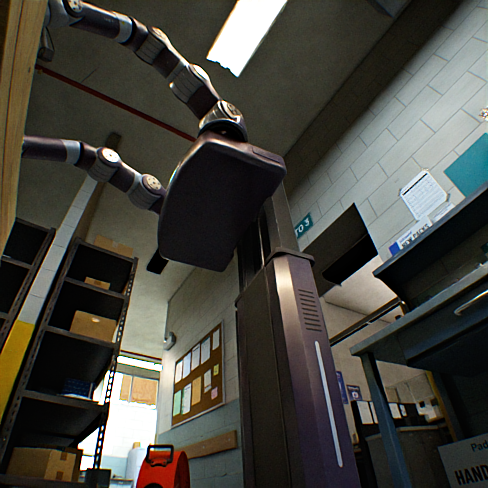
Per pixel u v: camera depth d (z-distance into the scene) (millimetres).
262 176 742
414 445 2825
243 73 2650
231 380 2668
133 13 2208
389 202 1820
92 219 3806
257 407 564
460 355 822
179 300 4771
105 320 1917
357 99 2469
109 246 2348
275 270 656
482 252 1223
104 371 2031
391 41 2290
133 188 941
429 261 1412
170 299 5212
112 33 660
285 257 670
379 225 1834
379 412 846
